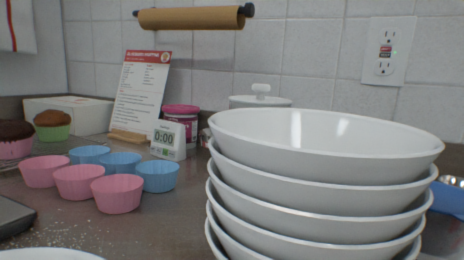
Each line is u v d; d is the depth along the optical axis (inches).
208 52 26.00
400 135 8.63
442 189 12.54
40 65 31.41
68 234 12.25
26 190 15.99
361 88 21.35
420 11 18.94
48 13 31.34
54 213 13.82
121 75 28.90
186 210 14.84
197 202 15.77
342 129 10.23
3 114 28.32
